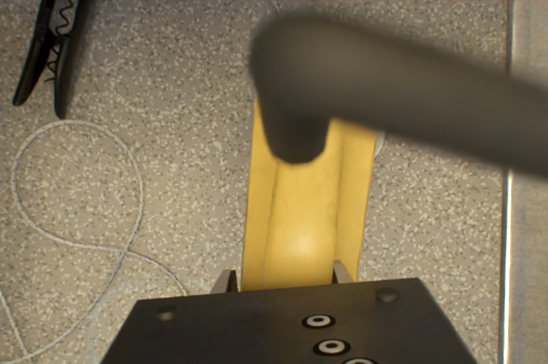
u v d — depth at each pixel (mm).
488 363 498
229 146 522
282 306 168
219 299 177
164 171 520
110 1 538
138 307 177
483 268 507
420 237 511
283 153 51
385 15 534
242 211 515
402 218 513
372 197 515
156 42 534
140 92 528
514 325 497
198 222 514
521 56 524
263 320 160
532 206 510
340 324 154
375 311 159
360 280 507
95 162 521
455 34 531
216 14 536
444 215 513
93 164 521
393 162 519
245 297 177
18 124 526
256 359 139
